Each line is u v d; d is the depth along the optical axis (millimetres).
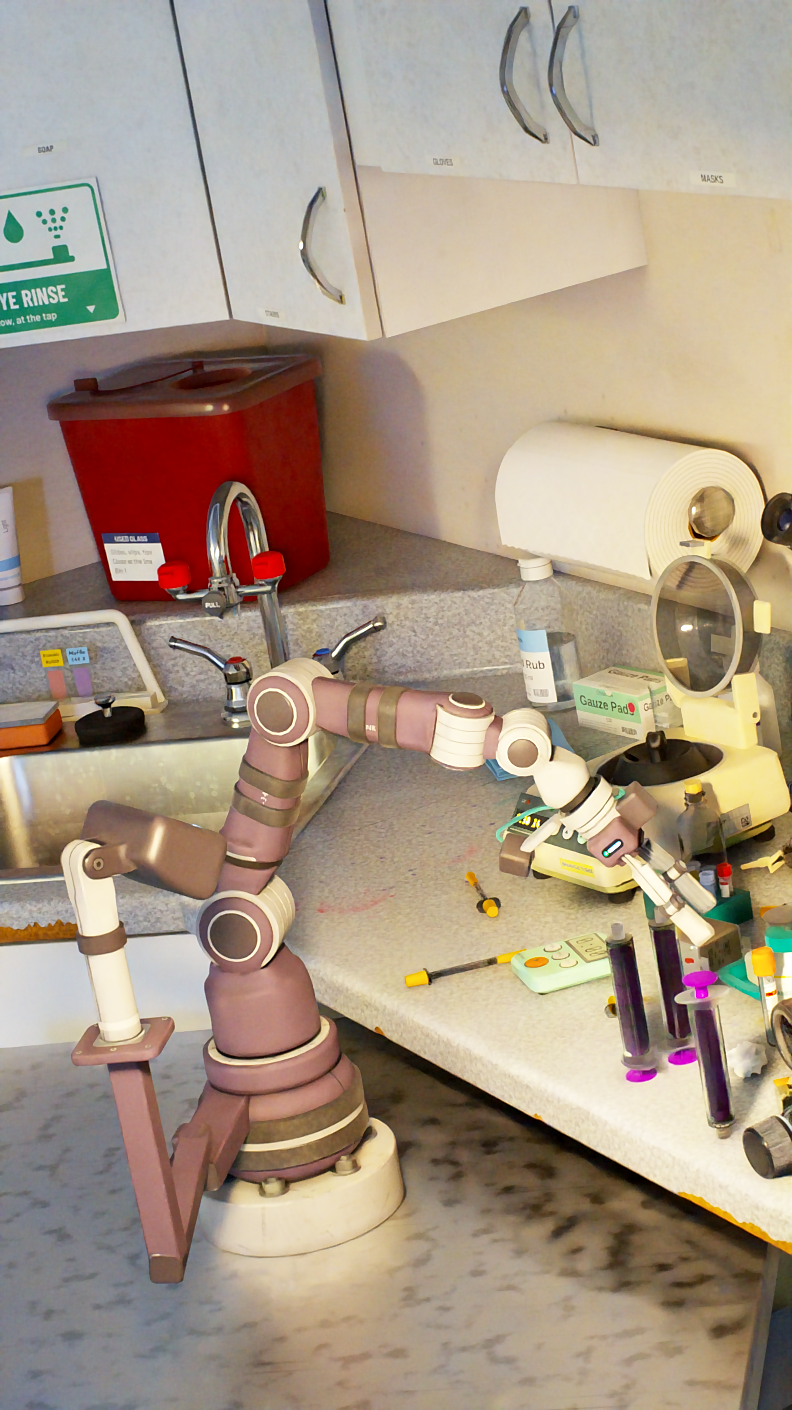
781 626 3246
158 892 3130
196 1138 2484
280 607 3670
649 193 3229
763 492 3205
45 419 3960
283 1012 2582
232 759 3570
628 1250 2498
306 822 3245
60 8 3321
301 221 3179
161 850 2214
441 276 3155
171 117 3328
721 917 2777
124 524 3759
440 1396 2335
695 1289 2420
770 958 2509
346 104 3073
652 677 3343
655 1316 2392
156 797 3608
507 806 3189
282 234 3223
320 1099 2590
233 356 4069
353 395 3918
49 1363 2488
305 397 3724
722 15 2471
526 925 2876
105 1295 2582
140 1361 2466
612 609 3483
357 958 2872
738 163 2508
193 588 3740
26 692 3787
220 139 3283
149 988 3178
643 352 3324
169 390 3701
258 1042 2584
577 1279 2468
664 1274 2451
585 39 2645
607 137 2659
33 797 3649
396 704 2464
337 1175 2607
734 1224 2508
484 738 2448
